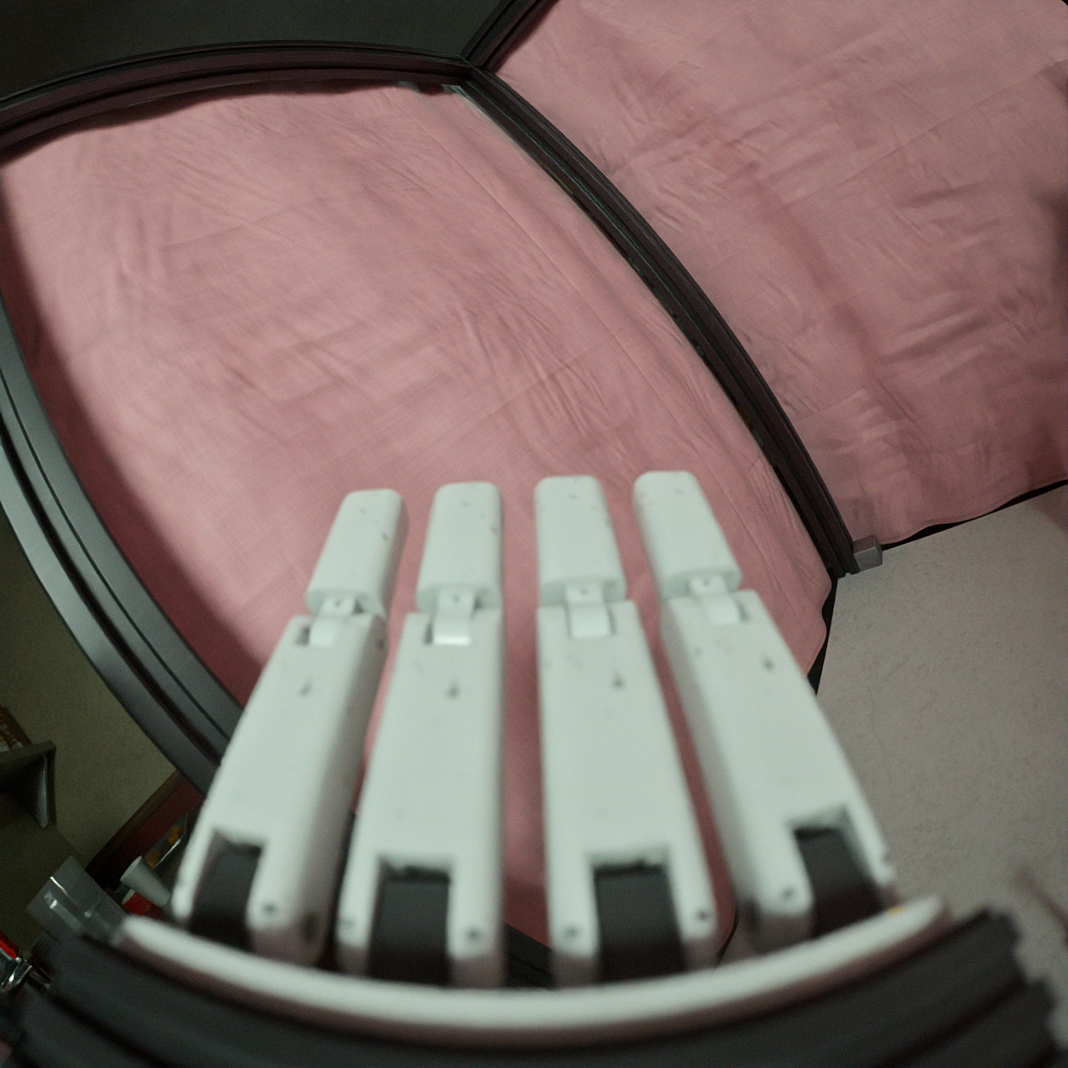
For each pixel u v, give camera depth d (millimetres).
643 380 372
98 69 113
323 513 193
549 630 67
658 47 286
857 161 274
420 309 259
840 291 357
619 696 55
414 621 72
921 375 349
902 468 422
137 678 106
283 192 224
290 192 226
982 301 273
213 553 166
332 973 707
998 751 205
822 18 191
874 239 308
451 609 75
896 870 204
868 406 411
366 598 78
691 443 385
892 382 375
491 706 57
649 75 314
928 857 193
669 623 72
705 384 443
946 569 370
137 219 163
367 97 298
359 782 172
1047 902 102
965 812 195
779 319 412
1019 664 235
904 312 328
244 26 632
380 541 85
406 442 238
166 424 162
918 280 306
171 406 163
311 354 218
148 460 156
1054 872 111
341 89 287
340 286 234
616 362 362
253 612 170
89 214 143
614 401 355
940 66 162
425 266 273
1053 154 143
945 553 385
